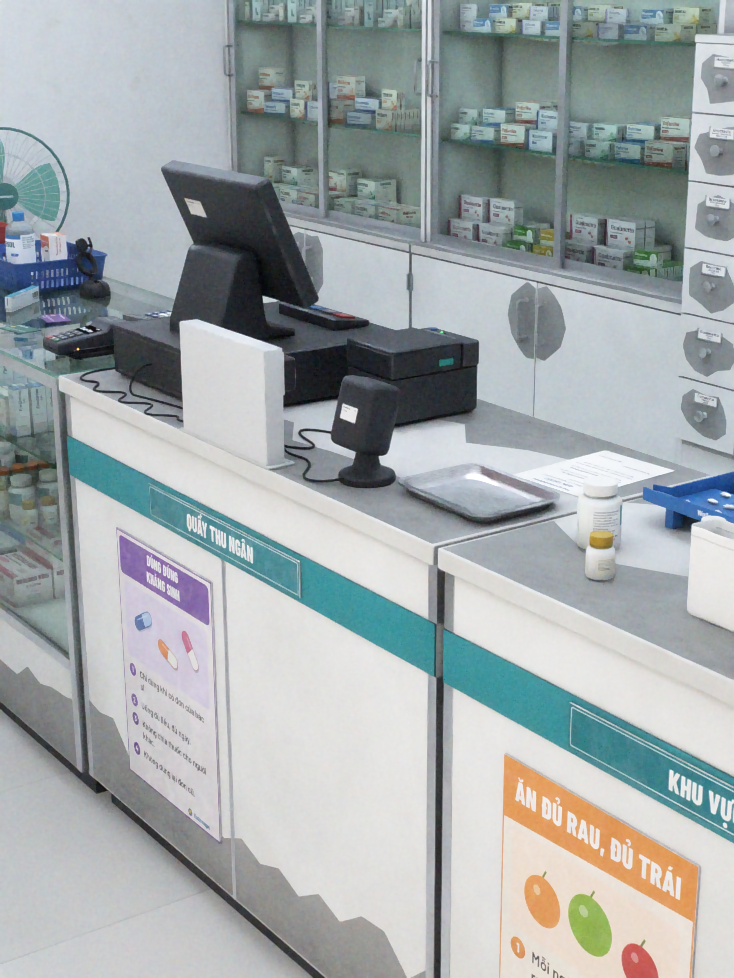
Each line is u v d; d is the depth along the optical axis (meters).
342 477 2.512
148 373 3.076
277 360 2.558
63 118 5.664
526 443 2.727
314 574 2.542
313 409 2.939
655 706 1.956
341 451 2.687
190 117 5.942
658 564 2.180
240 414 2.634
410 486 2.441
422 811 2.421
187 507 2.847
